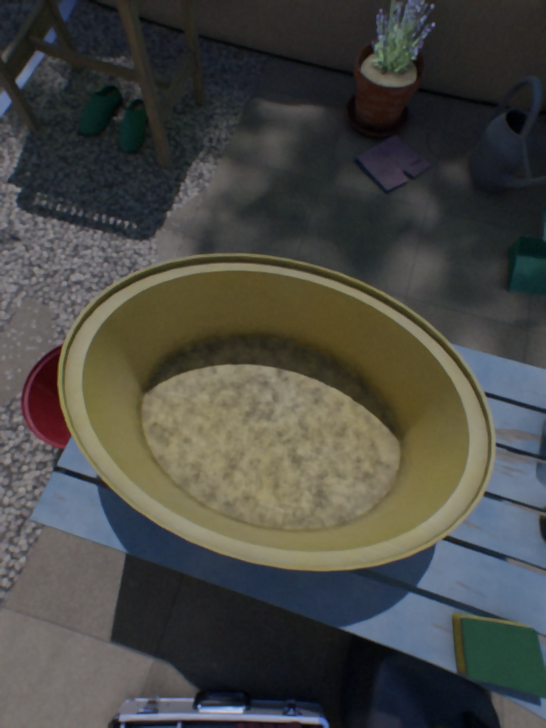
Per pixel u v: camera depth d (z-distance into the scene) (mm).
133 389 686
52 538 1154
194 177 1632
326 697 1042
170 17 1908
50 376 1119
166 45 1896
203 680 1047
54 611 1093
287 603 618
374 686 843
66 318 1397
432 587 630
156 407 715
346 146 1711
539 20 1583
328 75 1859
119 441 584
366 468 687
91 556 1140
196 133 1715
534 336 1417
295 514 658
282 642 1079
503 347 1399
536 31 1605
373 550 483
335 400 728
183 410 715
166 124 1729
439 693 821
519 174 1677
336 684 1051
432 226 1575
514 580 637
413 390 642
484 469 517
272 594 621
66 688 1039
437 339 579
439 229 1570
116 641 1072
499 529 663
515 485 688
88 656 1060
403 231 1564
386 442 704
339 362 750
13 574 1121
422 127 1761
